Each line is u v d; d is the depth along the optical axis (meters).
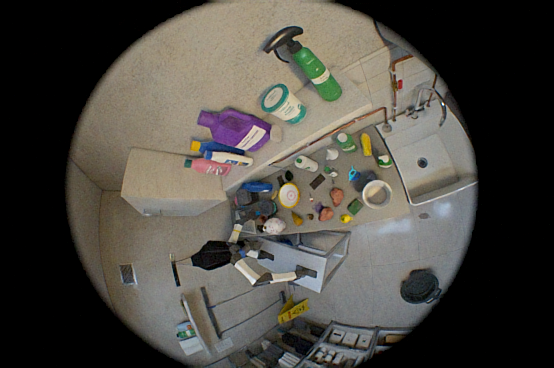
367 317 0.990
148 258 0.906
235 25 0.164
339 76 0.304
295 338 1.140
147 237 0.981
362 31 0.160
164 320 0.681
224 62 0.272
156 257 0.971
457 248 0.470
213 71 0.293
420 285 0.679
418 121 0.452
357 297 1.195
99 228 0.616
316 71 0.231
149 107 0.325
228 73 0.315
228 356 0.775
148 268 0.862
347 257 1.434
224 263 1.433
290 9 0.129
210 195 0.758
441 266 0.564
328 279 0.919
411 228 0.938
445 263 0.537
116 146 0.409
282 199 1.126
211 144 0.529
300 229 1.009
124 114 0.290
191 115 0.447
